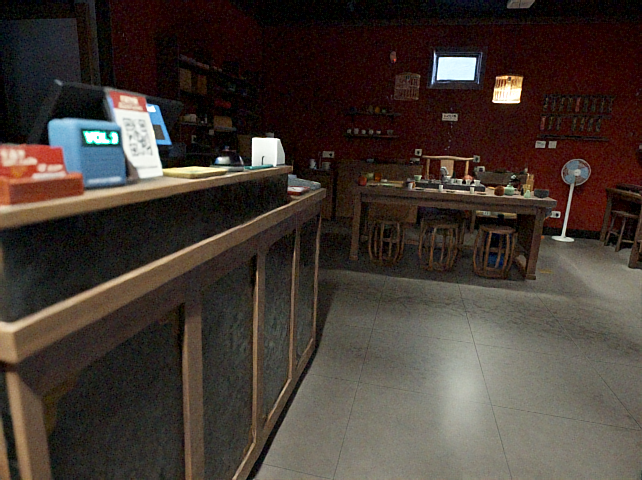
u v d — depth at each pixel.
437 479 1.406
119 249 0.608
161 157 1.108
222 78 4.845
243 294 1.135
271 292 1.370
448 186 3.926
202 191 0.828
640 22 4.895
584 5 4.621
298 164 6.208
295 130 6.109
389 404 1.800
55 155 0.503
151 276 0.670
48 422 0.533
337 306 2.845
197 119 4.259
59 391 0.546
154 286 0.681
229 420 1.125
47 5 3.093
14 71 3.296
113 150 0.600
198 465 0.937
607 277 3.826
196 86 4.043
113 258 0.597
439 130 5.656
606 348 2.419
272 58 5.961
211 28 4.530
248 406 1.260
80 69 3.144
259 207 1.141
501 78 3.617
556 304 3.083
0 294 0.445
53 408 0.539
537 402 1.866
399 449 1.536
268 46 5.938
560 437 1.644
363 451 1.518
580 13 4.890
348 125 5.919
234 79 4.856
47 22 3.138
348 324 2.572
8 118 3.404
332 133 5.995
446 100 5.556
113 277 0.601
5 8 3.179
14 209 0.430
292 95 6.009
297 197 1.566
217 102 4.555
